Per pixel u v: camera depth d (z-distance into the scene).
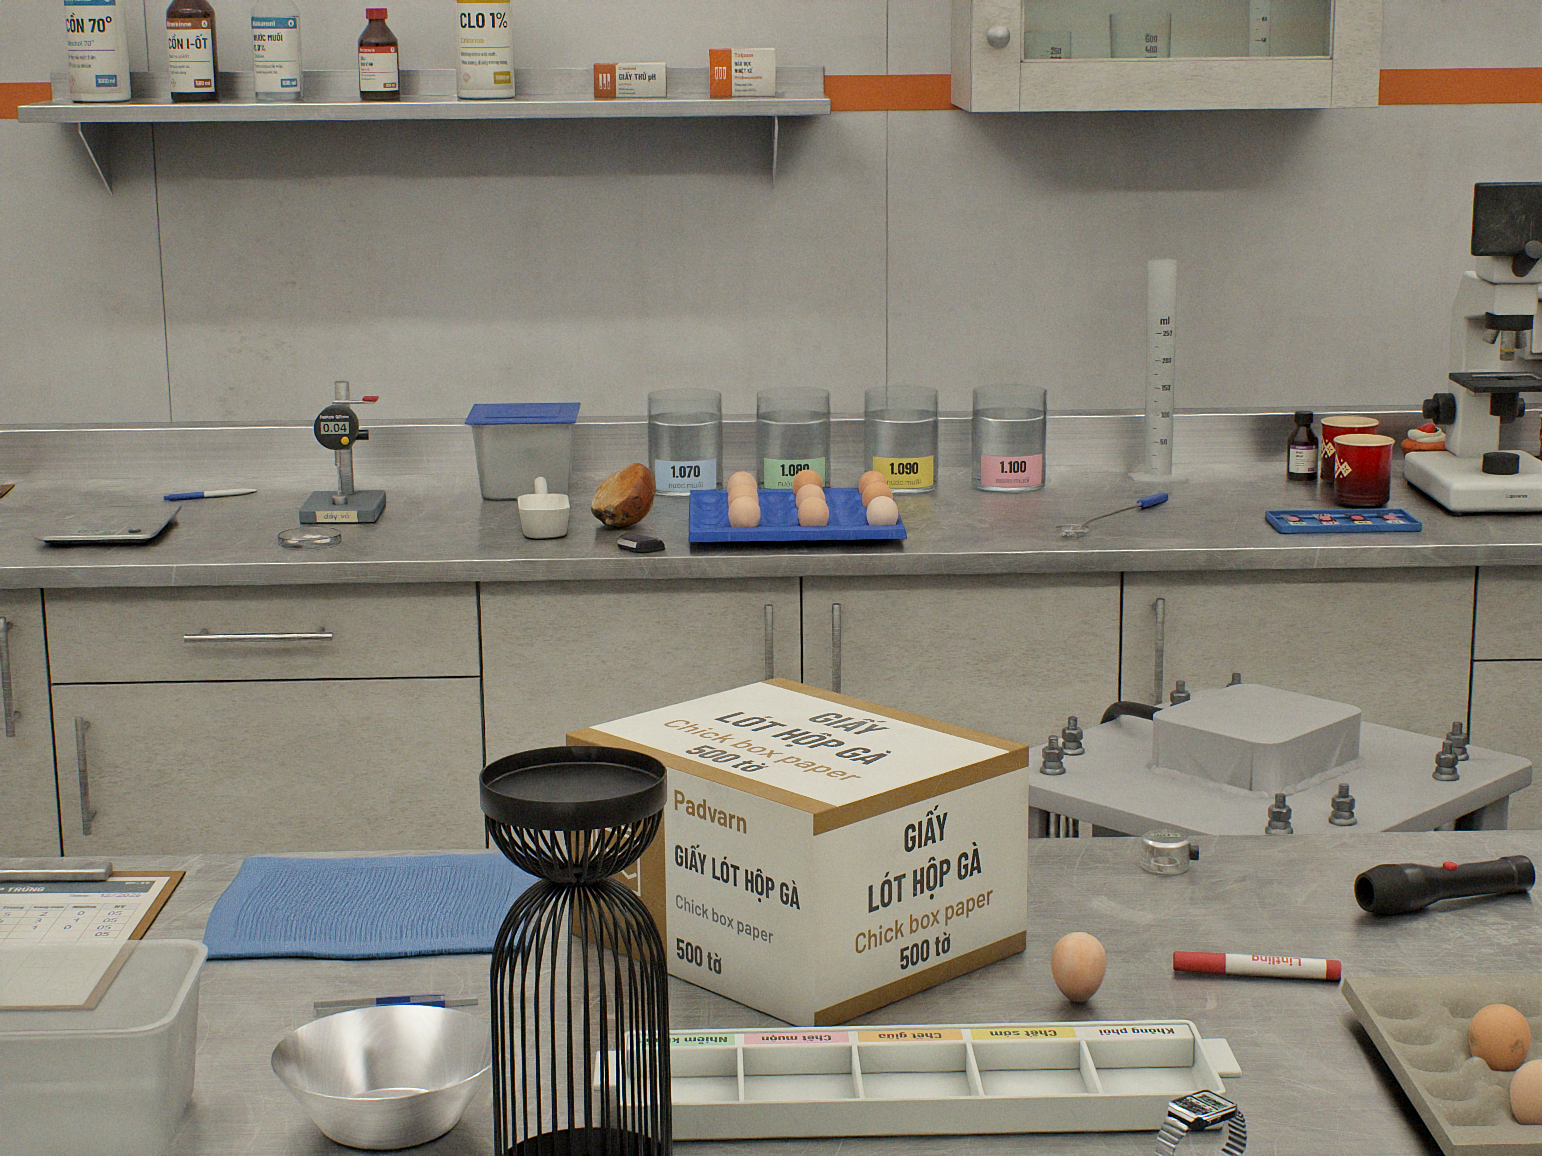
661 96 3.866
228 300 4.063
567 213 4.049
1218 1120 1.727
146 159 4.009
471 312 4.080
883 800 1.997
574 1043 1.973
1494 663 3.591
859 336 4.108
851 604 3.543
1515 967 2.107
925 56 4.010
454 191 4.035
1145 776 2.721
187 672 3.535
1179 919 2.219
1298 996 2.051
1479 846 2.397
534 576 3.479
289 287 4.062
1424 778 2.708
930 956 2.067
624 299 4.083
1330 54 3.735
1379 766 2.750
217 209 4.030
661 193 4.046
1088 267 4.094
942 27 4.001
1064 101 3.735
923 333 4.110
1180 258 4.095
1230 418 4.091
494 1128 1.697
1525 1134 1.746
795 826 1.962
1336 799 2.562
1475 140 4.067
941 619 3.552
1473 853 2.378
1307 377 4.146
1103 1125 1.810
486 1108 1.861
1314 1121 1.829
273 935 2.191
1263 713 2.741
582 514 3.758
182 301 4.062
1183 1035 1.908
